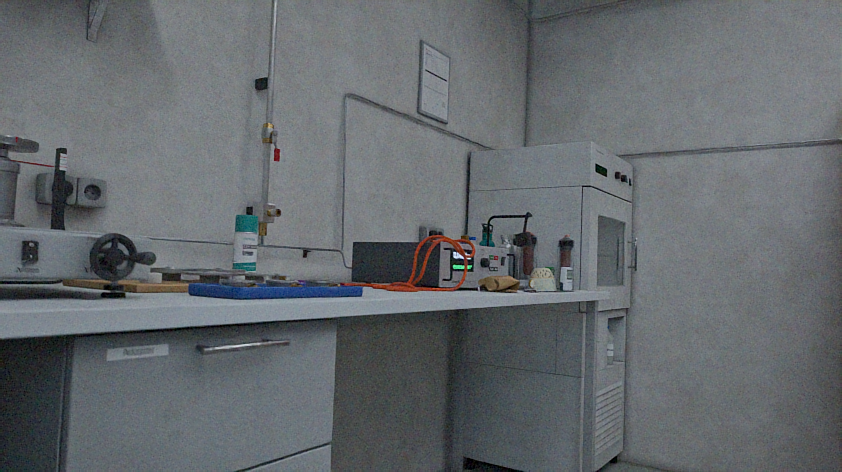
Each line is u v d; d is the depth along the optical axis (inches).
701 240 118.00
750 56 115.20
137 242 38.42
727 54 117.52
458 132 115.83
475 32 121.22
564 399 104.02
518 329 109.75
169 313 33.42
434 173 108.92
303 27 82.01
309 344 43.96
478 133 122.33
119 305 32.34
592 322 97.74
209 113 69.72
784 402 108.44
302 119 81.90
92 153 58.74
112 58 60.35
